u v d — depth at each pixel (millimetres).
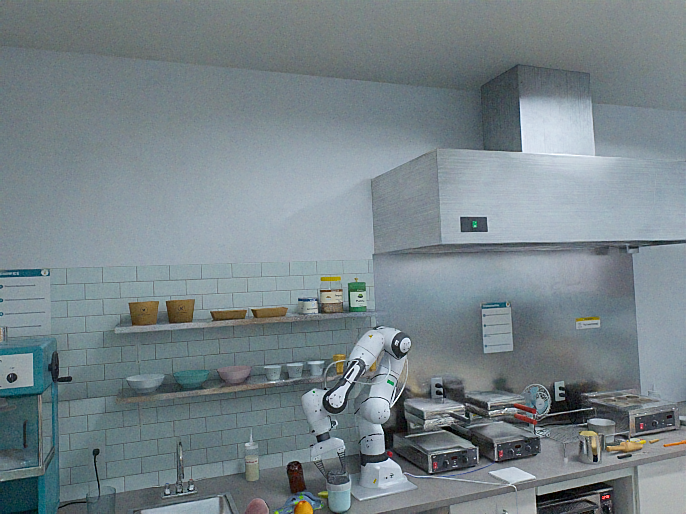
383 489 2373
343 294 2918
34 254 2426
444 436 2801
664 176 2798
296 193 2864
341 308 2691
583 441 2622
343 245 2940
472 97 3280
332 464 2746
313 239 2882
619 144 3671
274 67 2798
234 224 2742
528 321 3329
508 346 3267
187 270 2645
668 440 2908
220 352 2678
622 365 3569
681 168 2844
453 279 3161
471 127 3266
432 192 2381
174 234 2638
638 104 3689
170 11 2185
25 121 2442
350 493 2360
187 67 2703
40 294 2420
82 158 2515
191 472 2600
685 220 2834
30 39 2377
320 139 2927
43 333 2415
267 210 2805
